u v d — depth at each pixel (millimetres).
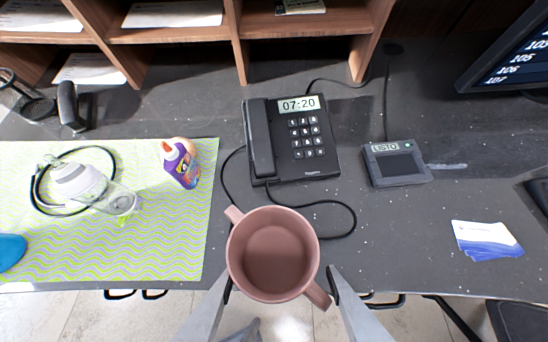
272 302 154
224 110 576
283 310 1034
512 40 372
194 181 465
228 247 175
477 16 633
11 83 519
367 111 550
